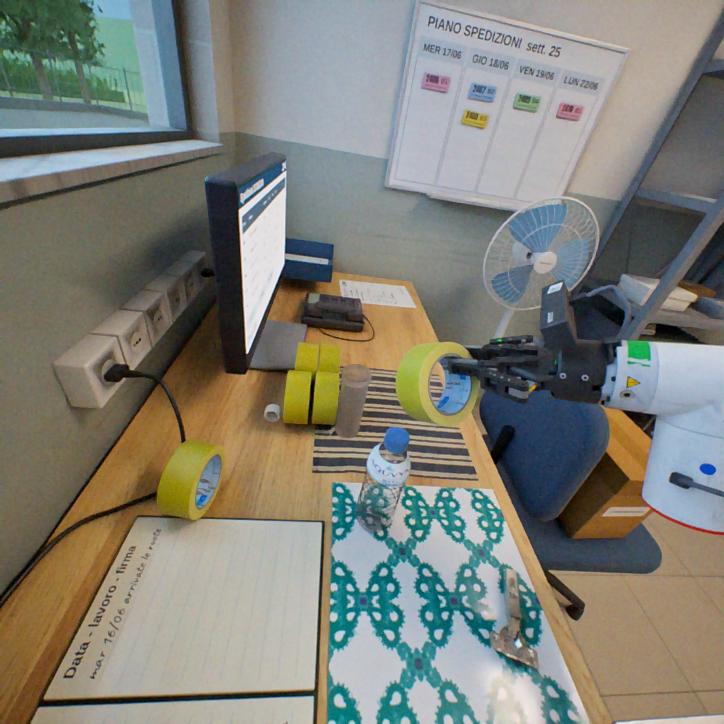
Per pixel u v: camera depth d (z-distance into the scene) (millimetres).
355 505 578
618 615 1191
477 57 1096
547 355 418
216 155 1027
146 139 777
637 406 355
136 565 447
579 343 382
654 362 339
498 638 440
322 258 1389
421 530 559
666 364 335
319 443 679
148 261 695
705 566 1401
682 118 1238
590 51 1103
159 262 741
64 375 478
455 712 386
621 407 367
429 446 719
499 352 446
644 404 349
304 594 450
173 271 768
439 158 1257
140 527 487
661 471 361
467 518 591
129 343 576
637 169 1329
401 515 576
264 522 521
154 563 452
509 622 455
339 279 1419
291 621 424
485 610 477
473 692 402
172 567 452
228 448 636
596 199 1387
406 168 1270
